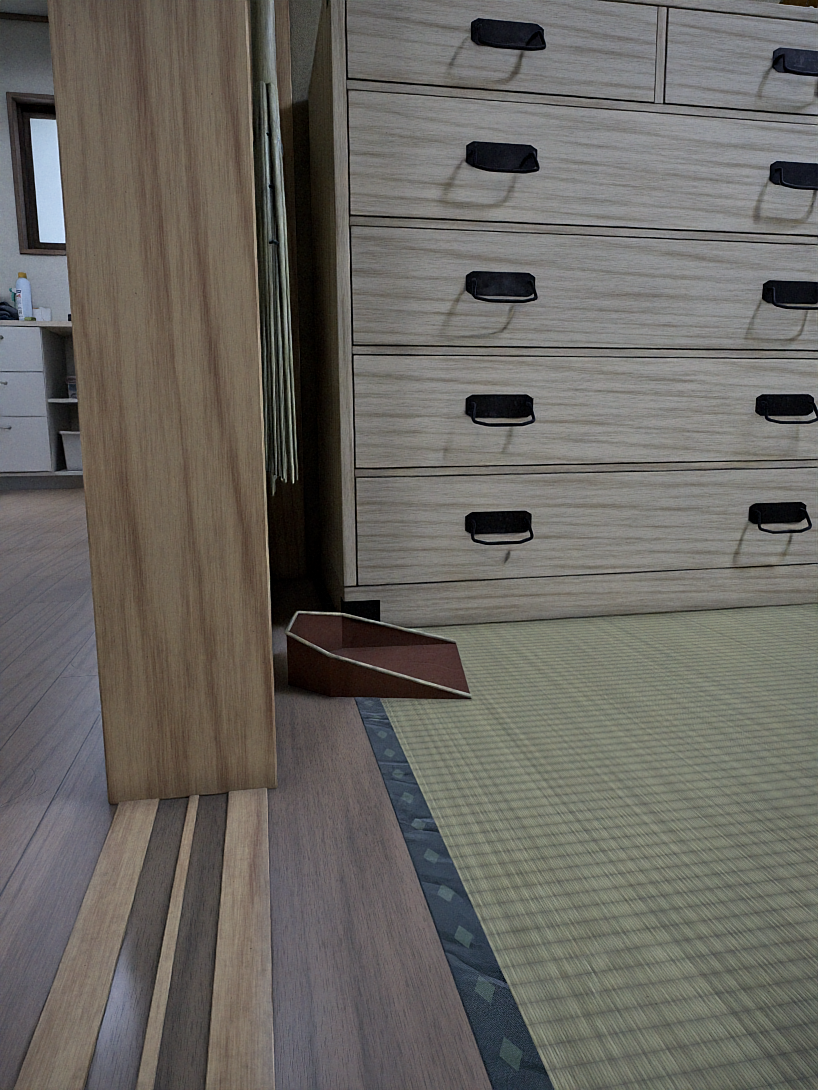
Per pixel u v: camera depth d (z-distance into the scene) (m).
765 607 1.289
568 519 1.197
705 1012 0.406
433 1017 0.404
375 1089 0.361
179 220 0.575
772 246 1.194
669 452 1.214
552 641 1.099
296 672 0.912
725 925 0.476
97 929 0.473
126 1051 0.383
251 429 0.609
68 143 0.553
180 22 0.555
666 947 0.457
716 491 1.240
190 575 0.617
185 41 0.558
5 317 3.819
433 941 0.464
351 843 0.573
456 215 1.093
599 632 1.144
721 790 0.650
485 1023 0.399
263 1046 0.382
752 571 1.276
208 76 0.564
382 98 1.050
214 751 0.643
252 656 0.637
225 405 0.602
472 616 1.191
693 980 0.429
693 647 1.064
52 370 3.926
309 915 0.489
